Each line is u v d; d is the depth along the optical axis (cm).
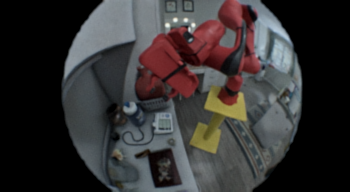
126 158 30.9
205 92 212.6
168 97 23.8
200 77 191.2
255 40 180.3
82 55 5.1
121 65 40.8
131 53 38.8
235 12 17.7
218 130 128.4
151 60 15.0
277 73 199.8
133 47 37.1
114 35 14.5
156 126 43.2
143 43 37.6
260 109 152.7
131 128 46.9
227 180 60.7
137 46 37.6
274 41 152.8
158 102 55.5
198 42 17.3
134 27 30.4
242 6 18.0
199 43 17.5
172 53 17.0
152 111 58.8
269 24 97.6
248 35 29.3
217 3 102.8
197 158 96.4
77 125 13.8
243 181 47.7
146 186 20.1
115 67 40.0
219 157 93.4
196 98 195.8
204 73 168.1
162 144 40.2
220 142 112.2
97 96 37.3
